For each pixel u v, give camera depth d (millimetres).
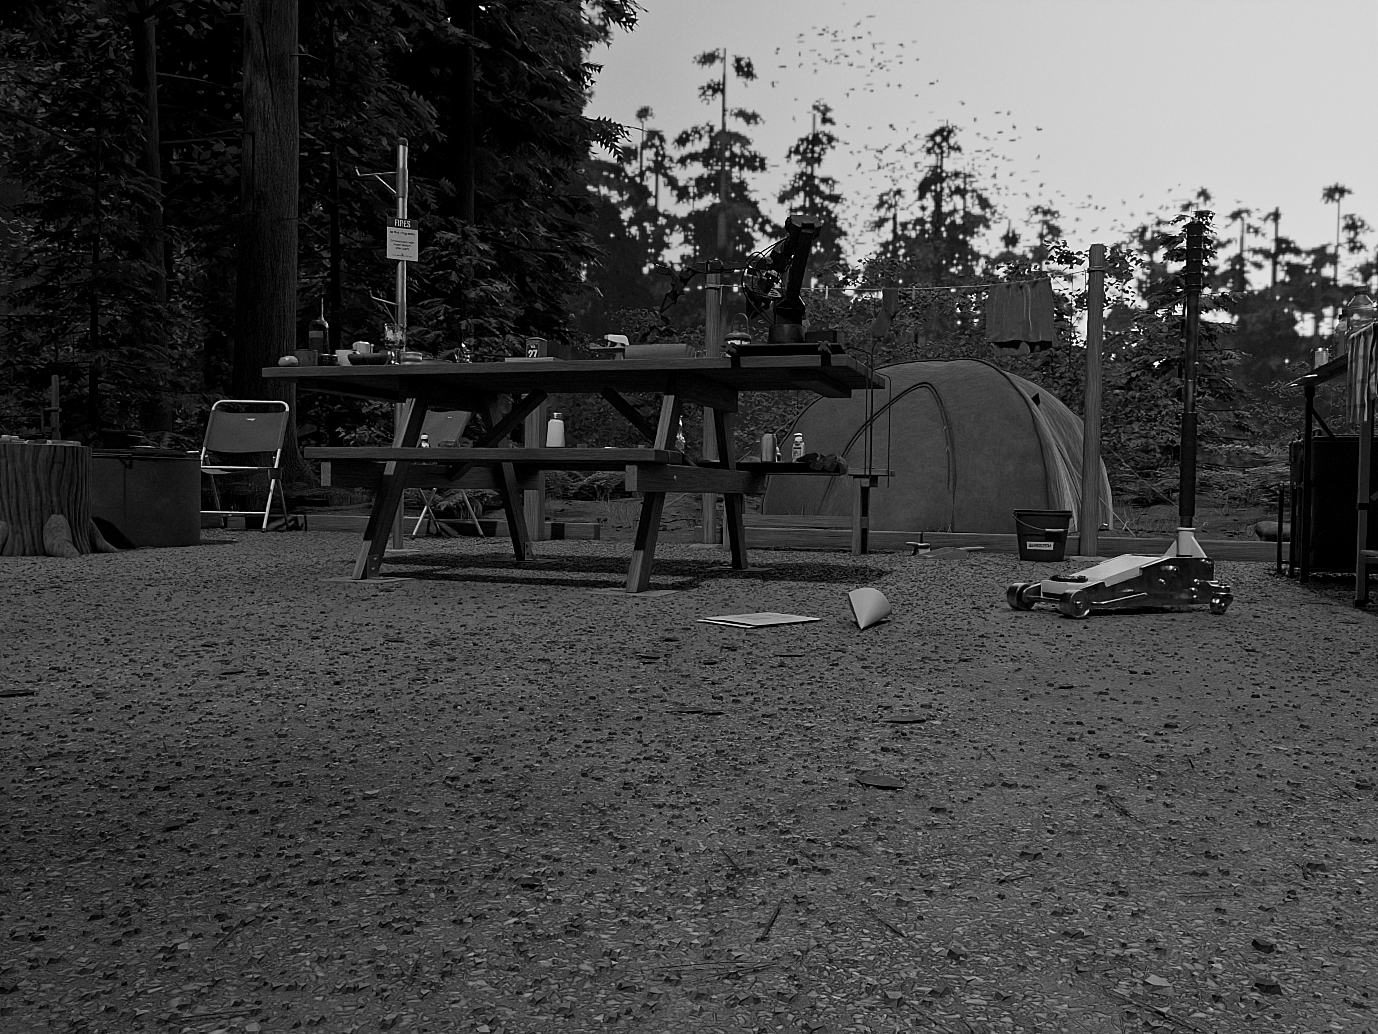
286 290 10749
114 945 757
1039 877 925
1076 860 970
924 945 781
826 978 725
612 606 3033
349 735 1407
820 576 4253
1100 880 920
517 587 3569
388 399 4579
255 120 10631
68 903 831
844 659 2130
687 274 4223
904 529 7579
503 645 2241
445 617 2708
